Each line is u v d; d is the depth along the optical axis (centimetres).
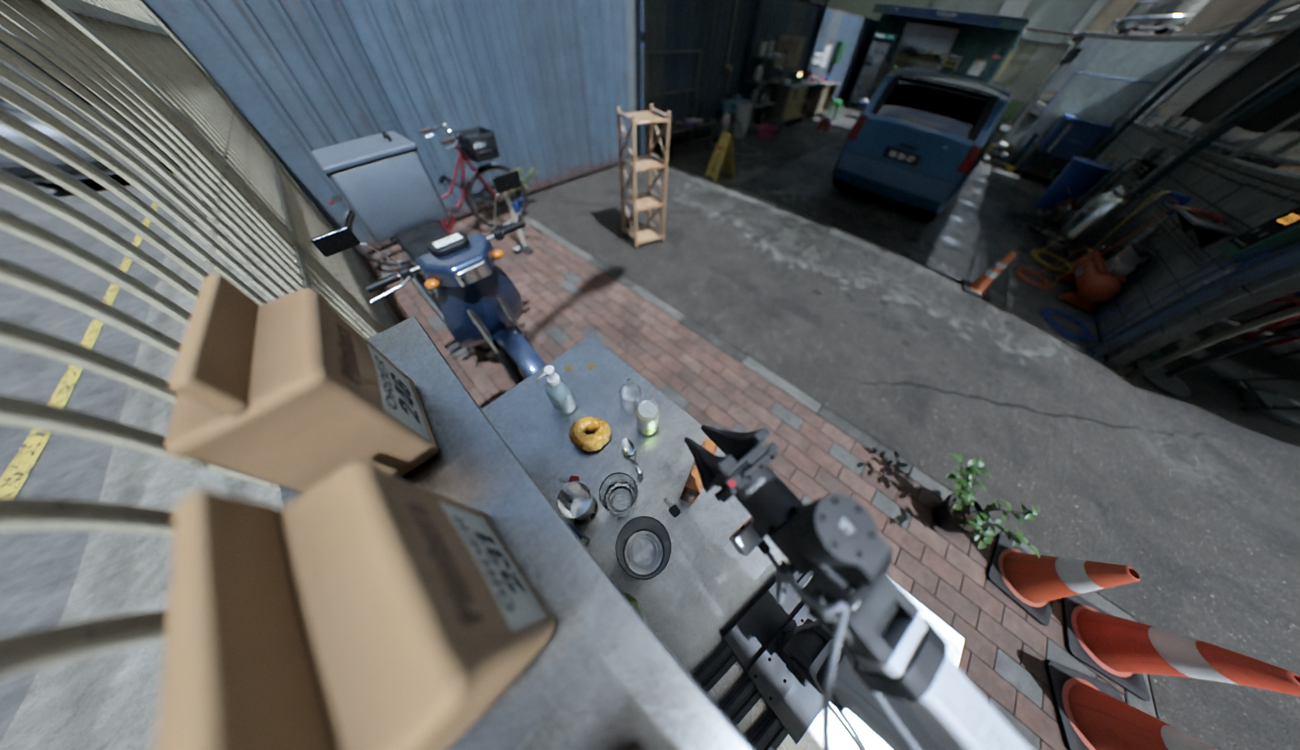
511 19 262.4
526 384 94.2
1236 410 196.4
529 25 275.2
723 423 182.6
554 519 33.7
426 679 11.9
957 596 127.0
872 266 298.7
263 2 161.4
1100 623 110.4
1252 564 132.4
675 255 297.8
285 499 33.4
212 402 18.1
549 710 23.8
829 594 25.3
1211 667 86.8
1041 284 295.7
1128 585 126.6
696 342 224.3
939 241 342.2
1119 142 407.7
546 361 209.2
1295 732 99.6
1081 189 396.7
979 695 21.4
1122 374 216.1
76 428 21.6
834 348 224.2
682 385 199.4
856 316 248.2
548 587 29.6
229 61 164.8
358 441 28.0
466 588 18.4
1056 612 121.1
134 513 21.1
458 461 37.5
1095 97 461.4
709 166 425.7
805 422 184.2
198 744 7.8
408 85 240.0
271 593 12.4
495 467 37.2
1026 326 249.6
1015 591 125.5
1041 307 269.2
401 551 15.5
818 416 187.0
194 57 155.0
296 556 14.5
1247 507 150.5
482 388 193.7
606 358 101.6
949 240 345.6
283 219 128.6
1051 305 272.3
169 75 101.1
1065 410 193.0
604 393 92.9
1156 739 83.2
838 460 169.0
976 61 680.3
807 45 618.6
